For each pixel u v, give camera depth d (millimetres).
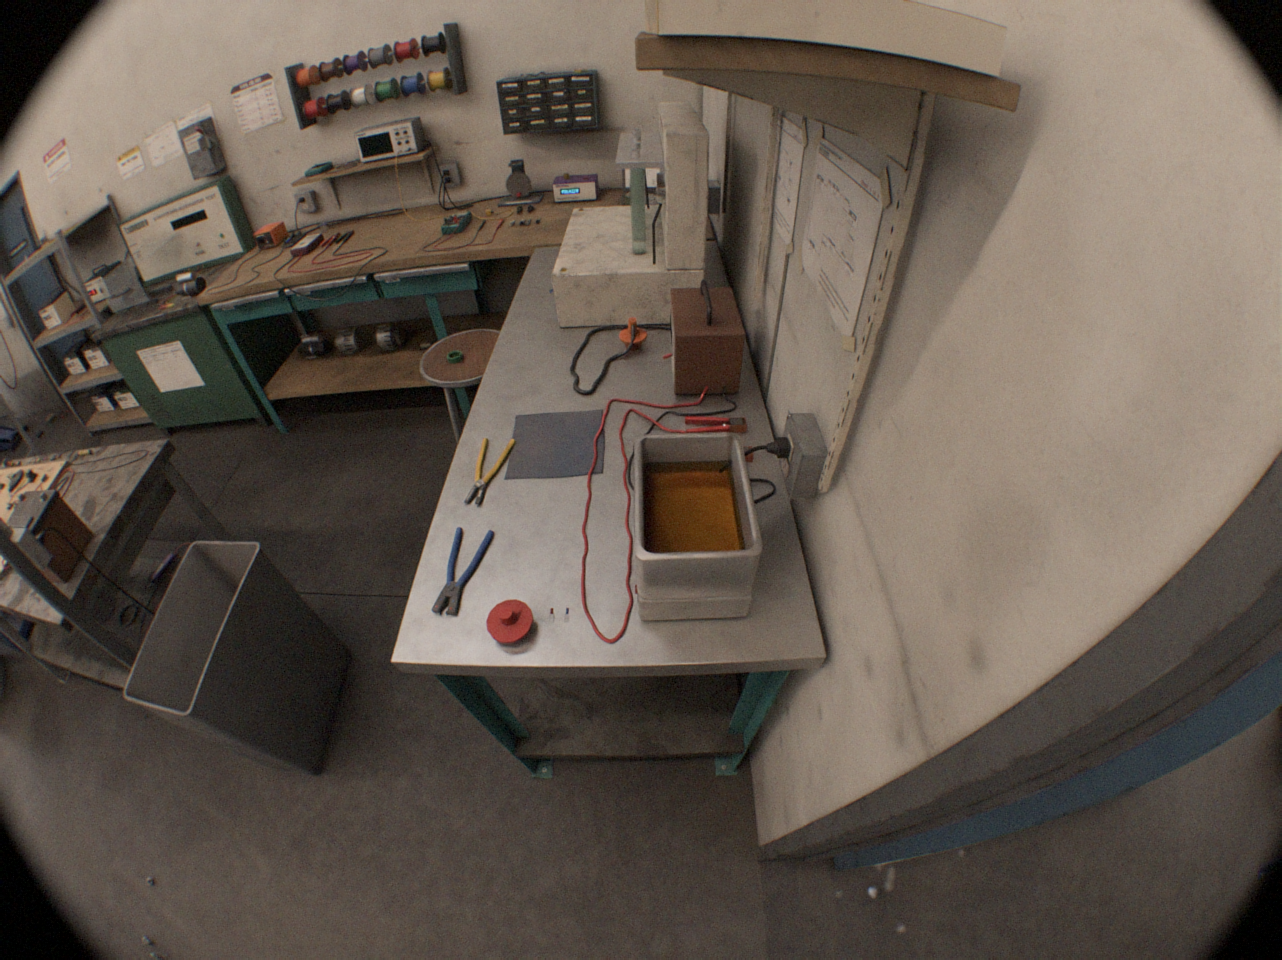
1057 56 213
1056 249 267
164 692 1016
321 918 1059
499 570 851
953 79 237
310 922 1043
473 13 1668
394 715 1519
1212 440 167
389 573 1900
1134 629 212
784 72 245
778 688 872
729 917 1133
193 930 915
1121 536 233
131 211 1995
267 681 1185
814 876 1193
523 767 1424
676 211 1149
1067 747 297
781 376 1023
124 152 1717
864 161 542
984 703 362
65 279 2158
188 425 2616
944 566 437
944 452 435
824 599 787
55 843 893
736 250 1461
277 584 1274
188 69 1524
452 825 1296
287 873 1133
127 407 2645
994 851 1170
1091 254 237
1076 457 270
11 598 777
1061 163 243
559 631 774
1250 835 880
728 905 1155
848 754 660
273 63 1652
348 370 2410
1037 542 310
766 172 931
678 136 1018
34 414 2960
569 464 1019
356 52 1711
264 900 1058
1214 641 164
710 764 1428
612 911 1150
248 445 2453
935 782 413
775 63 241
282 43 1591
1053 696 274
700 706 1294
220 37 1462
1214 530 167
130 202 1953
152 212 1941
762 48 235
